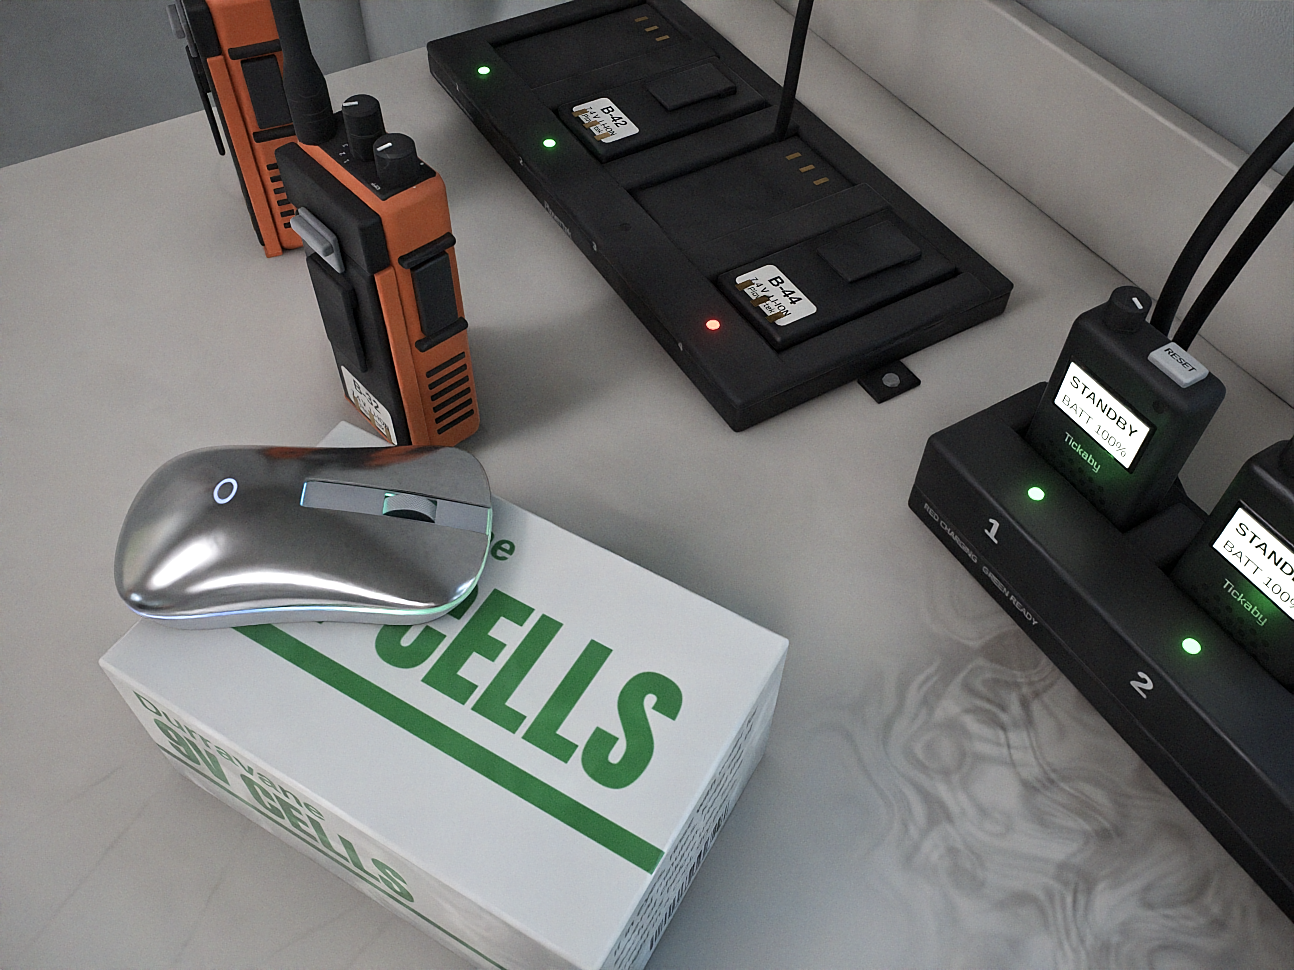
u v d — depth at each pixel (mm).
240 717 316
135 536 334
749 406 473
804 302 500
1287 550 341
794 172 573
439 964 347
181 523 328
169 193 582
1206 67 485
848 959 349
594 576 347
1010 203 585
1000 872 367
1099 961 350
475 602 341
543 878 289
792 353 485
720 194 561
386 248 382
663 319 500
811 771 388
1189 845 373
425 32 1375
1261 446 483
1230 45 471
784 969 347
